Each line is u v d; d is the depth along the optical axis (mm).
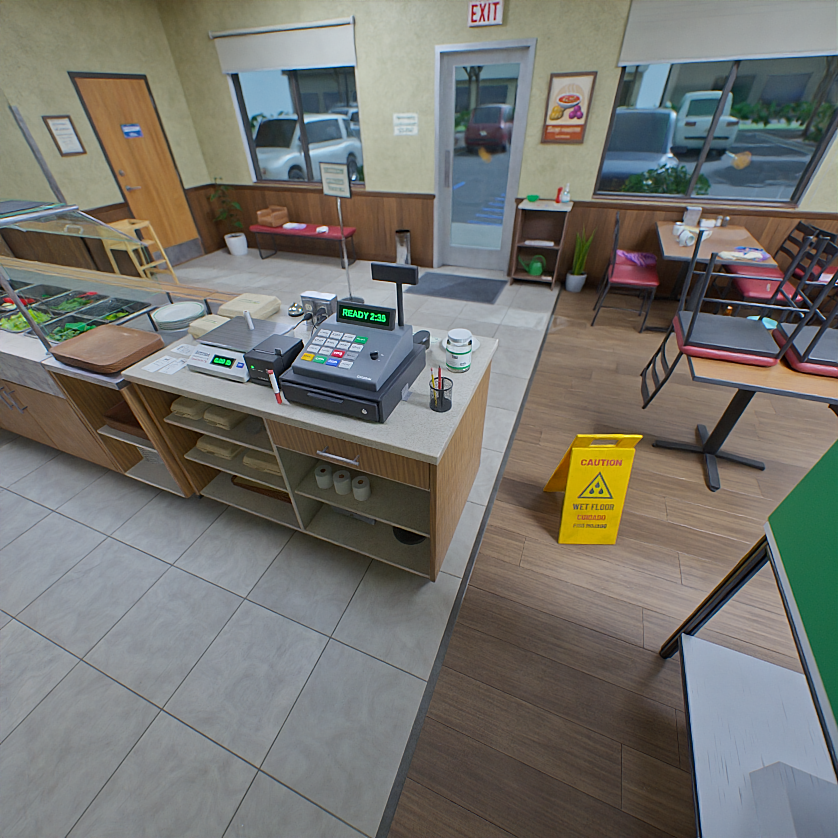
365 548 1847
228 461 1950
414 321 4014
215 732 1414
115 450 2189
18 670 1587
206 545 2019
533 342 3611
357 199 5106
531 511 2137
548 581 1826
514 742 1372
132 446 2276
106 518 2167
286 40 4326
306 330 1895
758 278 1953
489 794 1271
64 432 2247
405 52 4017
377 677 1537
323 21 4068
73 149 4224
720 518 2073
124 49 4450
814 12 2932
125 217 4842
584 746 1359
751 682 1299
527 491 2246
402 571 1882
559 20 3473
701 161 3718
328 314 1848
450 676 1534
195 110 5224
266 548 1997
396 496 1727
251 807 1261
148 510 2203
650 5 3211
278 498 2074
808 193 3526
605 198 4098
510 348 3534
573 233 4407
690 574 1836
